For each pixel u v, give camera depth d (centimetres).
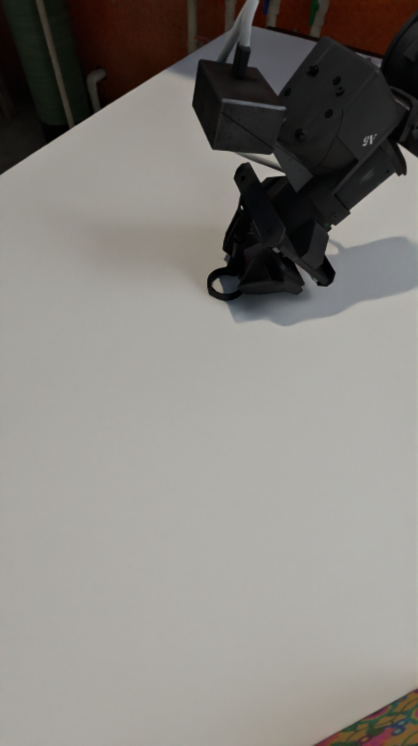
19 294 39.6
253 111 24.6
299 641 24.9
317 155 27.8
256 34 76.0
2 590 26.0
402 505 29.5
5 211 46.3
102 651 24.4
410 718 20.2
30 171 50.5
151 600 26.0
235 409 33.4
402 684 23.8
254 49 72.1
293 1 125.2
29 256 42.4
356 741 20.3
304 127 26.5
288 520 28.8
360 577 26.9
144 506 29.1
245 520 28.8
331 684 23.8
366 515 29.1
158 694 23.4
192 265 42.1
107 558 27.3
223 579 26.7
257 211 33.7
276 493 29.8
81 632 24.9
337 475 30.6
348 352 36.7
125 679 23.7
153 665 24.1
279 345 36.9
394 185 50.5
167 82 64.2
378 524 28.8
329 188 30.2
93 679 23.7
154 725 22.6
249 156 35.6
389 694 23.5
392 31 117.2
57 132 188.8
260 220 33.2
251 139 26.1
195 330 37.6
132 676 23.8
